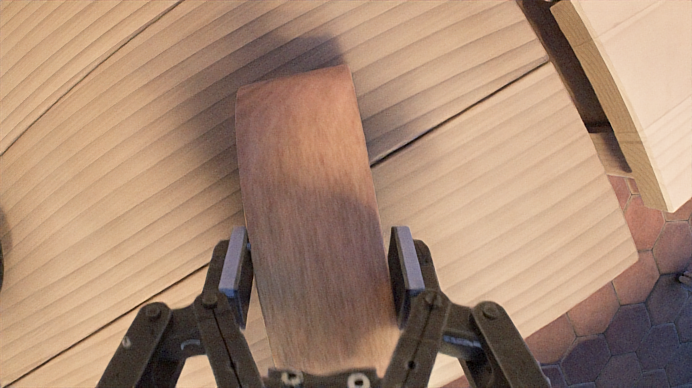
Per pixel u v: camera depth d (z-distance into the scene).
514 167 0.257
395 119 0.256
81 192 0.268
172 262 0.271
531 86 0.251
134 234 0.270
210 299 0.137
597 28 0.246
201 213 0.266
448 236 0.263
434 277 0.157
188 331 0.133
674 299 1.070
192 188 0.265
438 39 0.250
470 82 0.252
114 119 0.262
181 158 0.263
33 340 0.283
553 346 1.096
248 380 0.109
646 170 0.267
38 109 0.263
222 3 0.251
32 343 0.284
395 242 0.168
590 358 1.098
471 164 0.257
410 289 0.147
